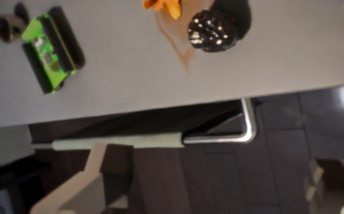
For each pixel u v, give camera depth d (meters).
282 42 0.232
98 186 0.127
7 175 2.567
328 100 1.122
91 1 0.335
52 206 0.112
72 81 0.382
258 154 1.321
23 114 0.464
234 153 1.386
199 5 0.263
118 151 0.135
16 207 2.591
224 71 0.263
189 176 1.559
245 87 0.256
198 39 0.239
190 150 1.522
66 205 0.114
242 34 0.248
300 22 0.222
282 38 0.231
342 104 1.099
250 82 0.252
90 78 0.362
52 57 0.376
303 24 0.221
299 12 0.221
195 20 0.239
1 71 0.475
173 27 0.283
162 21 0.289
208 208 1.532
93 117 1.888
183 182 1.589
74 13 0.355
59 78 0.377
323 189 0.127
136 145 0.423
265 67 0.243
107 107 0.356
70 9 0.357
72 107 0.393
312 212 0.136
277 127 1.251
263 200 1.353
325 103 1.130
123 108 0.341
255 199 1.374
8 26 0.422
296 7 0.221
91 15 0.340
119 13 0.316
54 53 0.370
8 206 2.075
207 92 0.277
